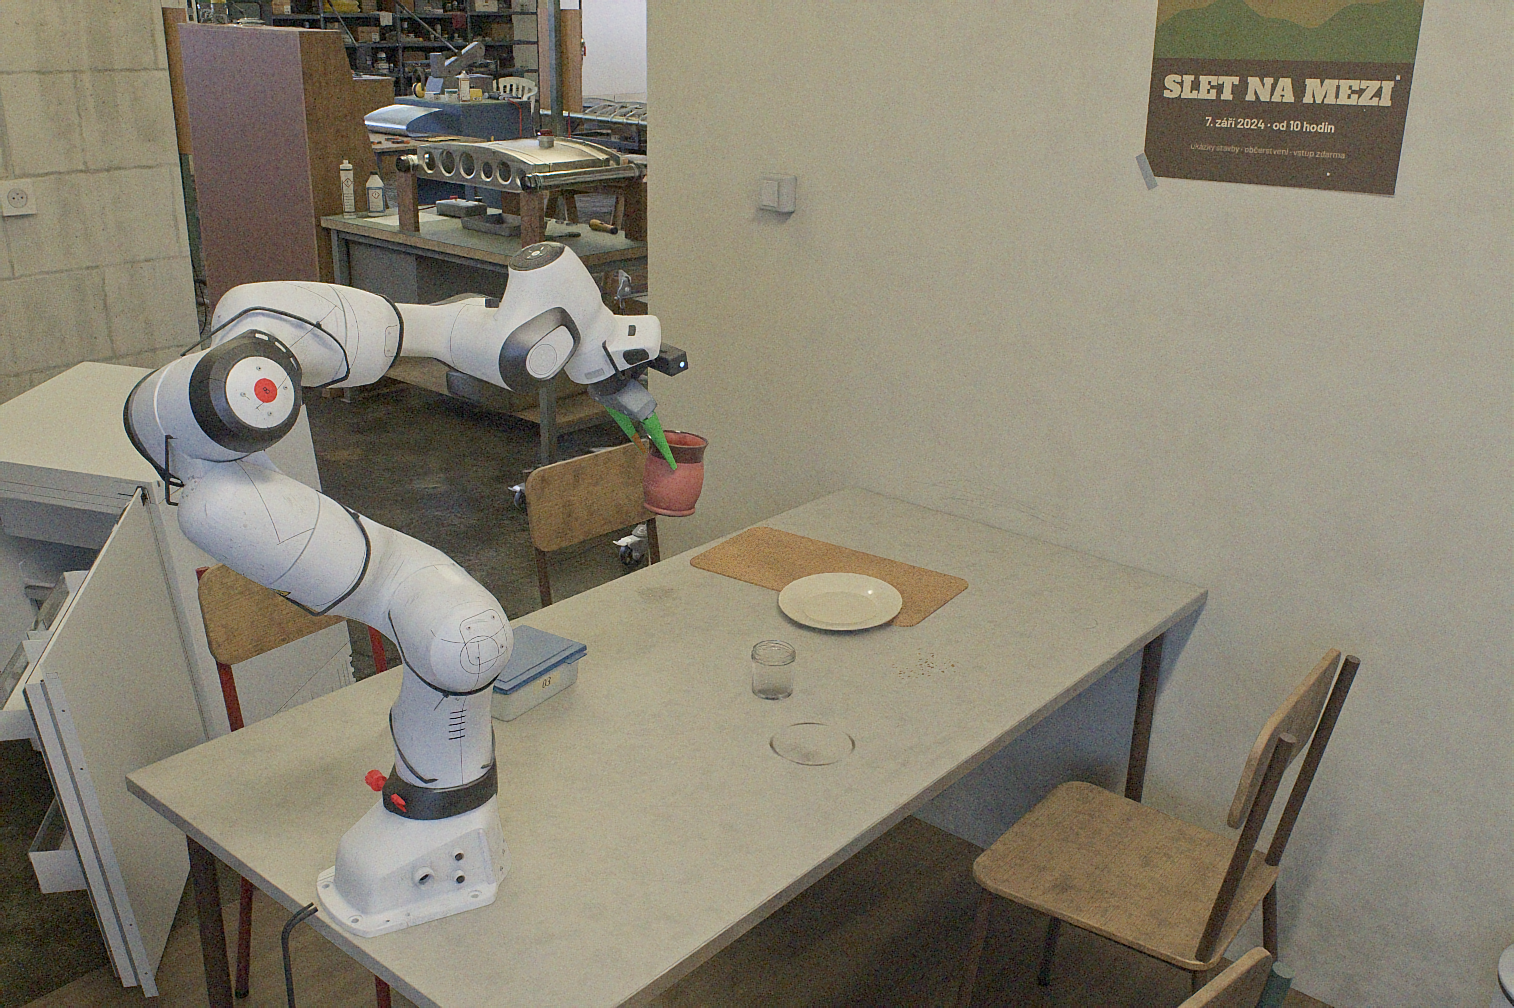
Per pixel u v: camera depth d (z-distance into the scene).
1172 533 2.535
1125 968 2.651
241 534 1.349
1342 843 2.471
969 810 3.013
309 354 1.418
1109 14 2.369
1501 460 2.143
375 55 15.567
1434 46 2.060
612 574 4.376
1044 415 2.647
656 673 2.143
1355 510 2.308
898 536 2.712
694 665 2.172
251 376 1.300
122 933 2.433
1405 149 2.121
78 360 3.728
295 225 5.982
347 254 6.039
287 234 6.040
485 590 1.498
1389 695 2.349
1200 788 2.630
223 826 1.728
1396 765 2.372
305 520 1.383
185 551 2.821
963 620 2.353
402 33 15.691
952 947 2.697
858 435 2.953
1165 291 2.428
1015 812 2.933
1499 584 2.190
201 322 7.444
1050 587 2.495
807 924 2.752
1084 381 2.574
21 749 3.302
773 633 2.287
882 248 2.793
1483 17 2.010
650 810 1.785
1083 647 2.266
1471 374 2.140
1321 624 2.395
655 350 1.716
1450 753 2.307
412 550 1.530
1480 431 2.152
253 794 1.797
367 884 1.543
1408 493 2.246
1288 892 2.565
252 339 1.334
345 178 5.764
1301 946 2.575
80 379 3.191
